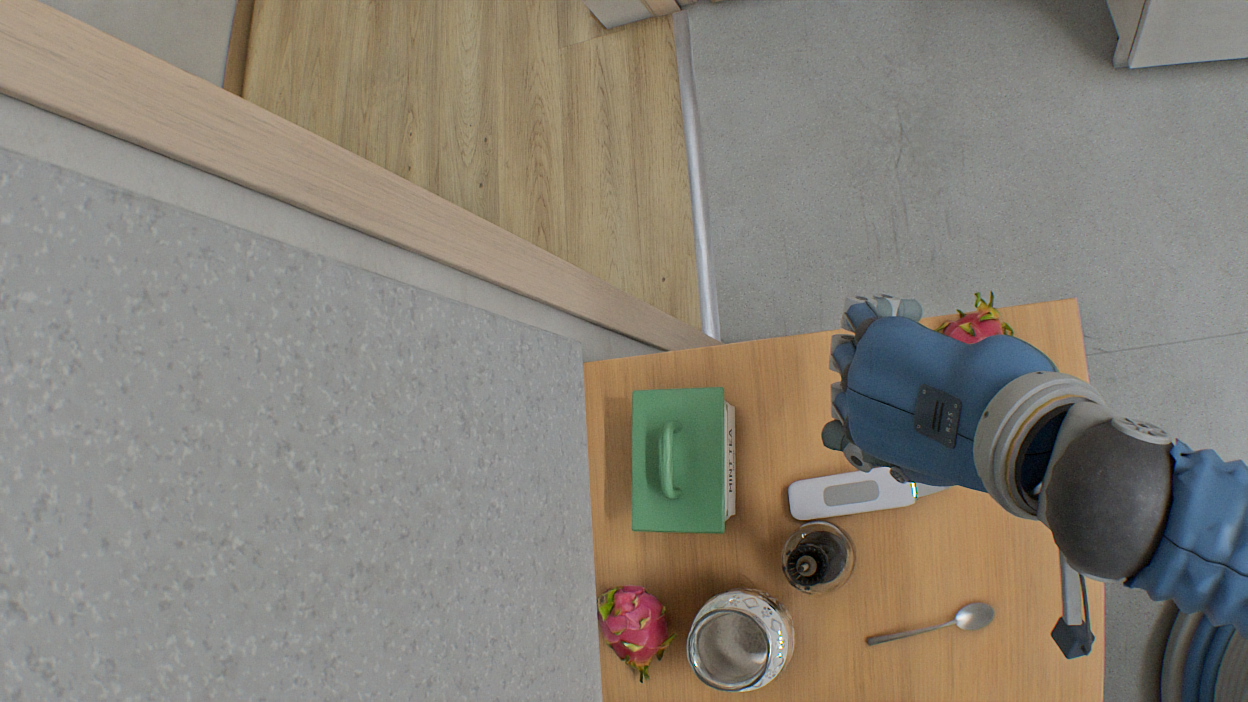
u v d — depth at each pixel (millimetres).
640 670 876
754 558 874
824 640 829
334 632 205
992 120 1684
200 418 175
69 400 142
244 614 177
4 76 383
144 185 503
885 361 544
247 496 185
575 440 355
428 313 266
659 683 896
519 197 2158
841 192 1808
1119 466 337
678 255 1950
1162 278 1486
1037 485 468
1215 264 1434
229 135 568
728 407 875
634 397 887
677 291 1938
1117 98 1564
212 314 182
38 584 128
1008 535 768
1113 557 337
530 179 2152
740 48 1959
